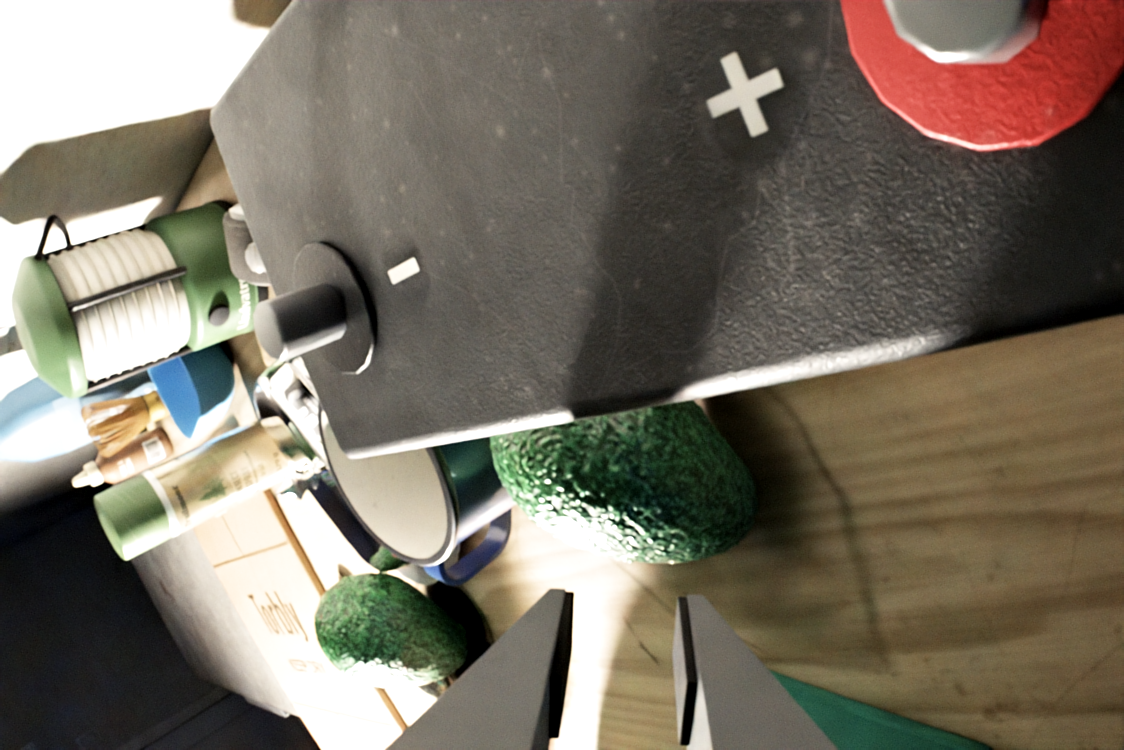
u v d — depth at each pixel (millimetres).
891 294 74
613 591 362
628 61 84
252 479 524
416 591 437
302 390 444
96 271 398
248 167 150
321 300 137
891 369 230
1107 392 184
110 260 408
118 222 520
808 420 257
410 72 108
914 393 227
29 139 347
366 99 117
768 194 79
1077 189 57
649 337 97
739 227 83
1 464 1127
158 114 405
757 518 288
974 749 247
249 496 532
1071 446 196
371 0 108
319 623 407
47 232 393
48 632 2762
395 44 108
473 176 107
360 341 141
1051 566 212
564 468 224
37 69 297
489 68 98
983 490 221
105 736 2782
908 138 67
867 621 269
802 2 68
